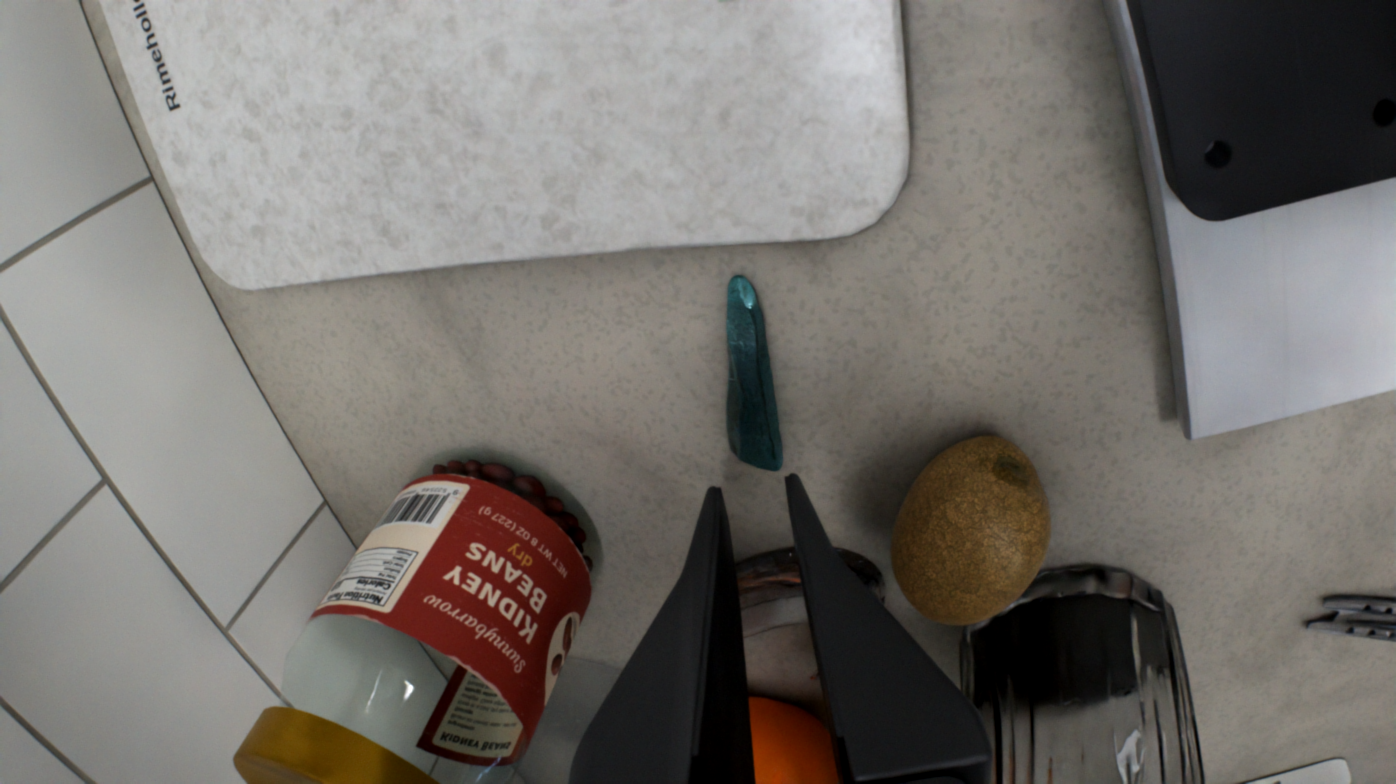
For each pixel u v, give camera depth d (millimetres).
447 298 222
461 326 227
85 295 195
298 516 285
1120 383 187
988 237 173
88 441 196
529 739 216
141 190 214
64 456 187
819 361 206
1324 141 120
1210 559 214
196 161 189
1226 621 228
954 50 150
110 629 197
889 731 104
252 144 182
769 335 205
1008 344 189
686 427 231
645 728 113
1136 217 160
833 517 239
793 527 149
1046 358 189
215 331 247
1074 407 195
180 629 224
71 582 186
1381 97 111
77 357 192
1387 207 130
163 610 218
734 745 137
